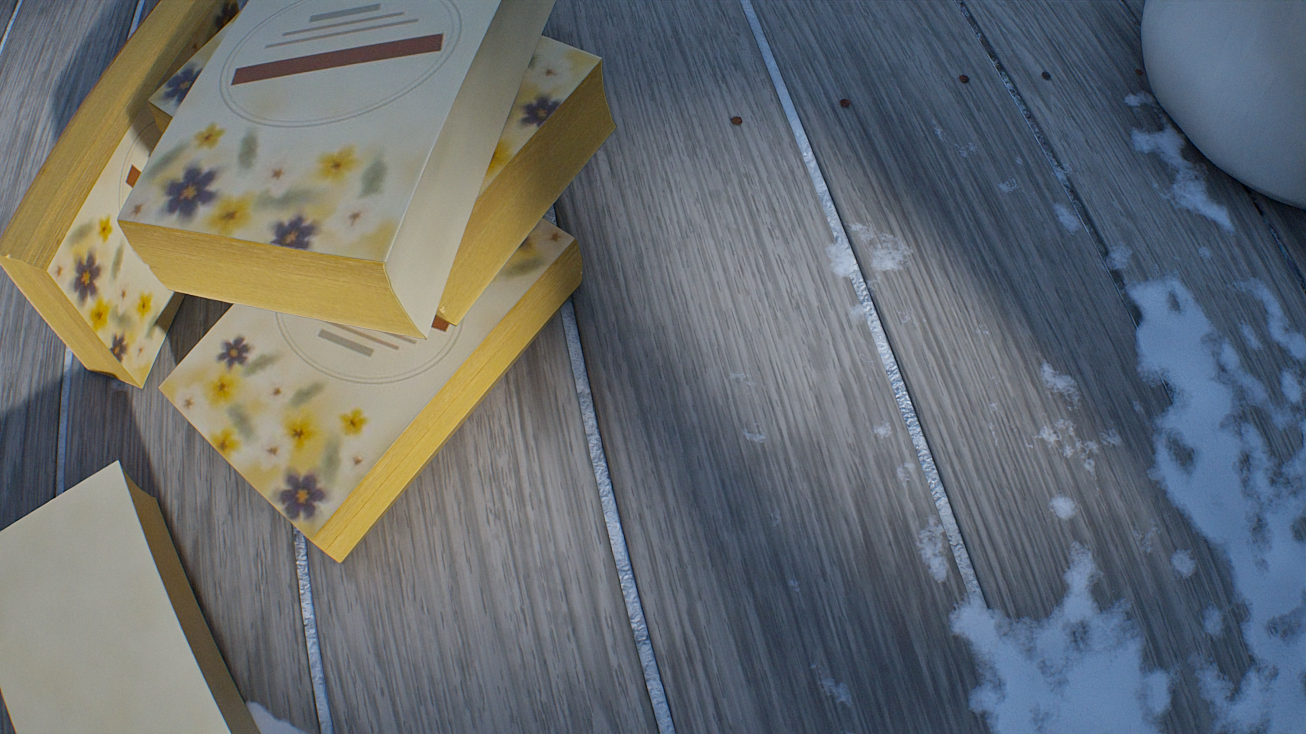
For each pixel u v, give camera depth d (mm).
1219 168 532
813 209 482
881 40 562
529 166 332
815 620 362
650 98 516
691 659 348
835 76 540
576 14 552
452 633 342
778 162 498
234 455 333
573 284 431
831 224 482
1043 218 494
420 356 370
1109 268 484
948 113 532
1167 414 431
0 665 255
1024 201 500
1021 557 384
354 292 262
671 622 356
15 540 289
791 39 555
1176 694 348
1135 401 434
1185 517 399
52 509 301
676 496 388
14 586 277
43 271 295
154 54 361
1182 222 504
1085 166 520
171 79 343
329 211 255
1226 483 409
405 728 316
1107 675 352
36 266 293
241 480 366
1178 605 373
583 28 545
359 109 278
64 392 377
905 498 397
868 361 434
